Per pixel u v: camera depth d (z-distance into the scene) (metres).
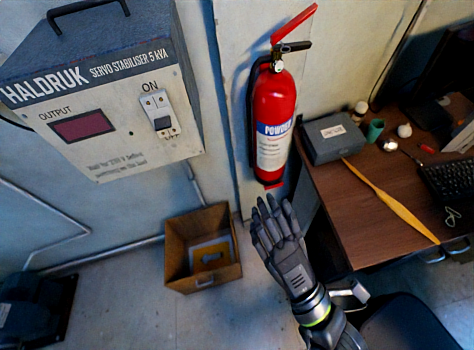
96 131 0.436
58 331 1.276
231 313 1.228
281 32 0.447
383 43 0.734
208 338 1.180
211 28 0.572
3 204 0.881
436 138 0.787
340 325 0.267
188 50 0.600
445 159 0.737
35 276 1.231
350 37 0.688
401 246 0.610
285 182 1.316
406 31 0.662
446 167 0.696
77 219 1.086
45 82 0.345
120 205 1.084
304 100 0.845
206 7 0.533
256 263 1.355
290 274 0.282
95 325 1.293
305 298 0.277
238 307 1.239
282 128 0.579
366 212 0.676
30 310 1.074
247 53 0.567
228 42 0.535
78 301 1.382
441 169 0.696
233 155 0.915
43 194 0.893
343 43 0.698
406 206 0.669
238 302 1.253
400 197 0.687
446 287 1.154
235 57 0.568
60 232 1.139
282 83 0.511
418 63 0.841
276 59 0.476
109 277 1.438
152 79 0.383
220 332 1.187
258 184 1.101
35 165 0.772
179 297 1.311
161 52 0.353
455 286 1.151
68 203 0.975
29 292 1.181
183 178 1.039
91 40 0.366
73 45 0.365
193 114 0.464
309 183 0.902
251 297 1.257
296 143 0.872
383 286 1.196
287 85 0.512
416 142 0.790
